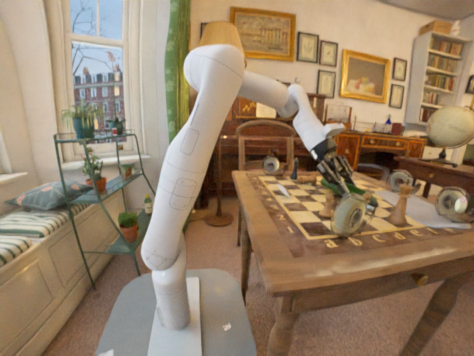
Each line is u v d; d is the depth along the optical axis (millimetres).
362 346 681
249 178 662
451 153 2572
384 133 2212
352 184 497
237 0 2009
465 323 727
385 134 2123
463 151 2484
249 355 447
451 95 2440
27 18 832
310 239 299
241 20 2073
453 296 356
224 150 1907
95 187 762
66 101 1106
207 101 313
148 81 1390
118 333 469
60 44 987
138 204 1571
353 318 822
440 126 1057
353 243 286
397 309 839
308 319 837
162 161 1629
